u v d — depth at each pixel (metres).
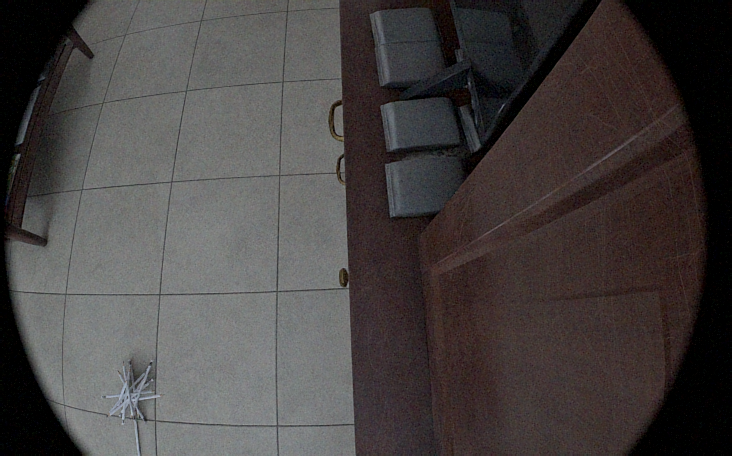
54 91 1.041
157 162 1.086
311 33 1.230
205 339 0.931
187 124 1.125
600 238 0.109
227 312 0.952
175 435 0.856
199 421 0.868
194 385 0.895
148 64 1.208
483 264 0.227
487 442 0.204
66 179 1.077
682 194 0.073
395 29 0.504
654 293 0.079
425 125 0.455
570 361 0.120
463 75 0.432
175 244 1.008
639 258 0.088
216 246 1.005
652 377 0.077
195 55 1.212
